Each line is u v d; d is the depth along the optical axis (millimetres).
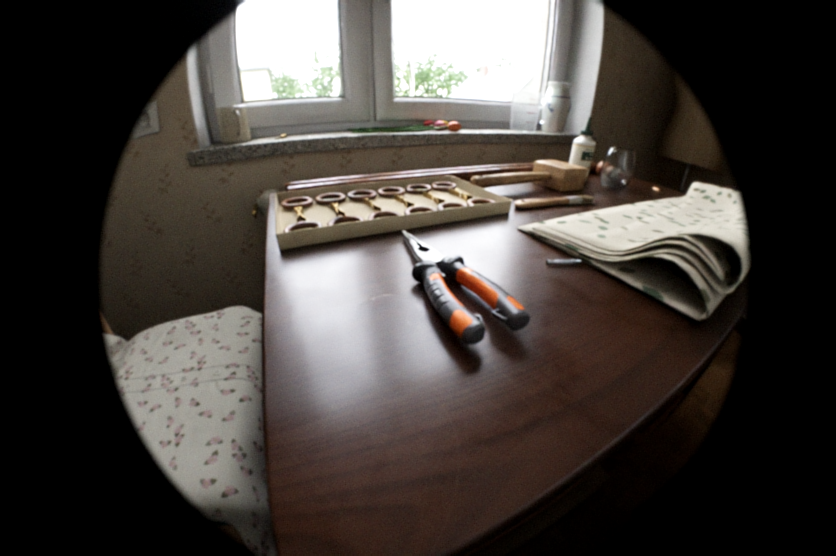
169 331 449
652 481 725
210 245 753
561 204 565
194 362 401
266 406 176
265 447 153
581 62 1072
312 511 126
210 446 292
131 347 410
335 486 137
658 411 180
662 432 868
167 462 262
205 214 711
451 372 205
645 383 192
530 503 131
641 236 389
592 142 709
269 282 303
